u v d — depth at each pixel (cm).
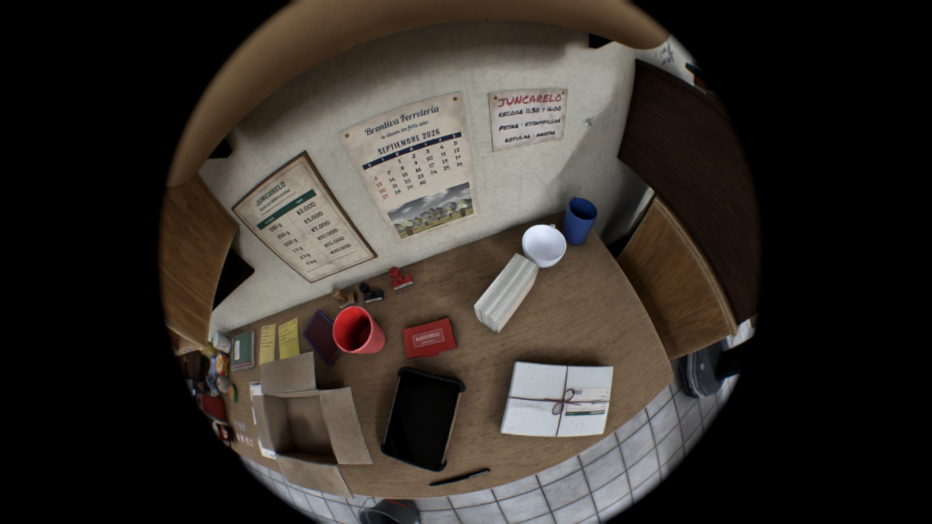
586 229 48.6
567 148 43.2
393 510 51.2
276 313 56.0
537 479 70.4
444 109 29.8
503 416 34.5
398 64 21.7
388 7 7.0
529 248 54.4
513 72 26.8
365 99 24.5
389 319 50.8
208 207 18.9
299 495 50.0
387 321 50.6
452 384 37.6
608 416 29.2
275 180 26.8
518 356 41.8
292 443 29.2
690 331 31.9
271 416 29.1
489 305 39.9
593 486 54.6
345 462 23.5
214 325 46.6
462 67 24.7
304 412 36.3
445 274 55.8
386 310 52.3
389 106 26.8
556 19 10.5
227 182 21.2
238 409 32.5
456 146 36.2
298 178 29.0
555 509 50.4
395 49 19.6
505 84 28.5
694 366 65.2
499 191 48.7
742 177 10.4
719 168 16.4
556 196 56.1
